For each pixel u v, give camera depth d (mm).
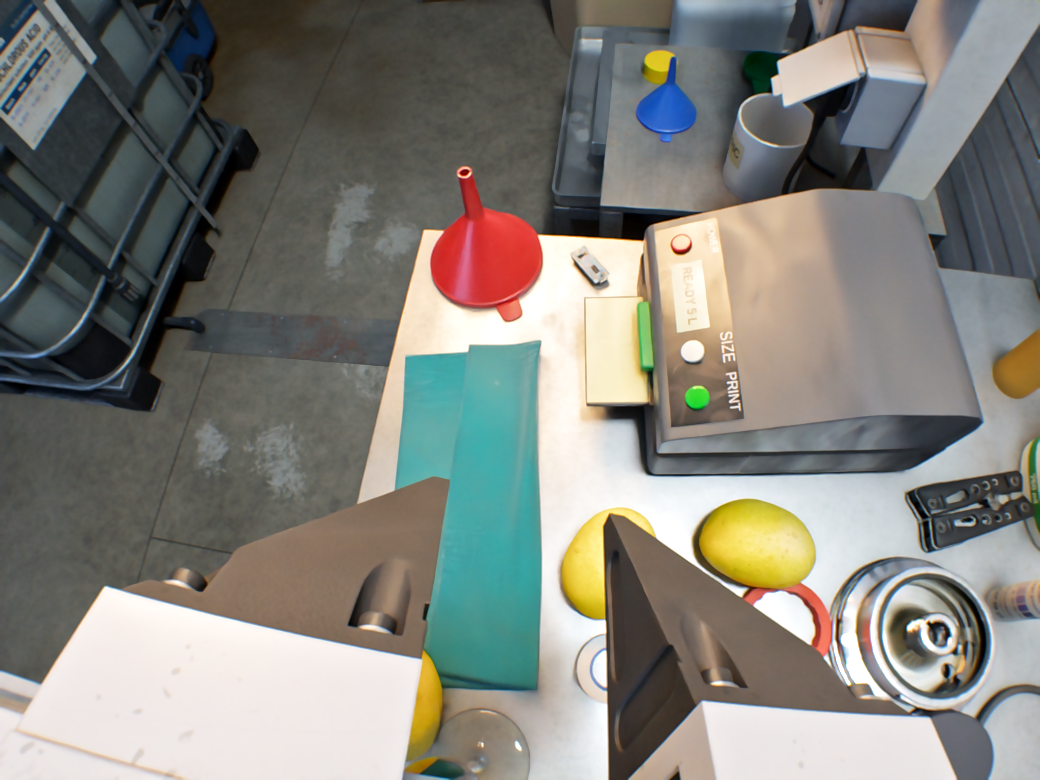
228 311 1682
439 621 457
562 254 590
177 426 1547
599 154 1249
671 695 87
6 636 1342
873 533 455
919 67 399
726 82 796
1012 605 387
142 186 1465
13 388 1588
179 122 1567
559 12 1889
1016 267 603
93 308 1313
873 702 87
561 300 569
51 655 1316
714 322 421
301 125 1986
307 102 2036
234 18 2342
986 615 378
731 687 84
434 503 122
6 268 1103
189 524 1431
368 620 80
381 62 2088
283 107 2039
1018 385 470
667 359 426
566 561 429
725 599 112
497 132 1876
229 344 1635
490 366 544
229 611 73
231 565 83
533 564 465
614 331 487
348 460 1464
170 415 1563
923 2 390
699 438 398
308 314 1653
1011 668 399
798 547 402
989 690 395
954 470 467
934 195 690
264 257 1755
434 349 559
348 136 1936
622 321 490
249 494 1450
